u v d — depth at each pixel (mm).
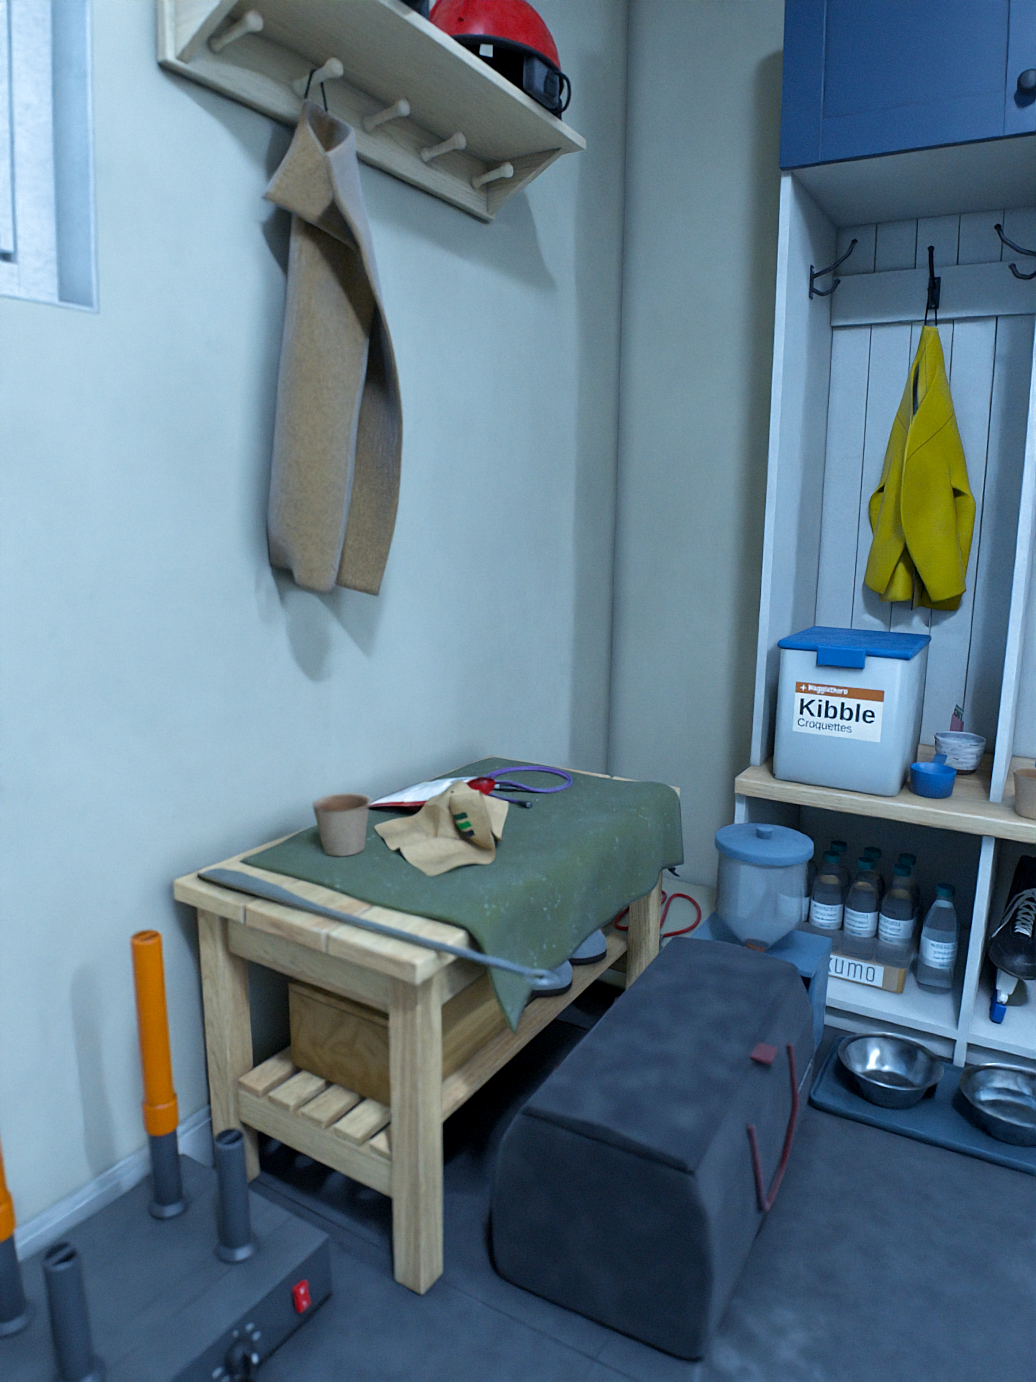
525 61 1325
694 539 2136
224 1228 997
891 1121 1391
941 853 1929
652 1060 1110
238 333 1190
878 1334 1011
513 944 1111
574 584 2080
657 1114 1014
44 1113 1056
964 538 1777
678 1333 972
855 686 1549
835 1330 1018
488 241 1652
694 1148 967
